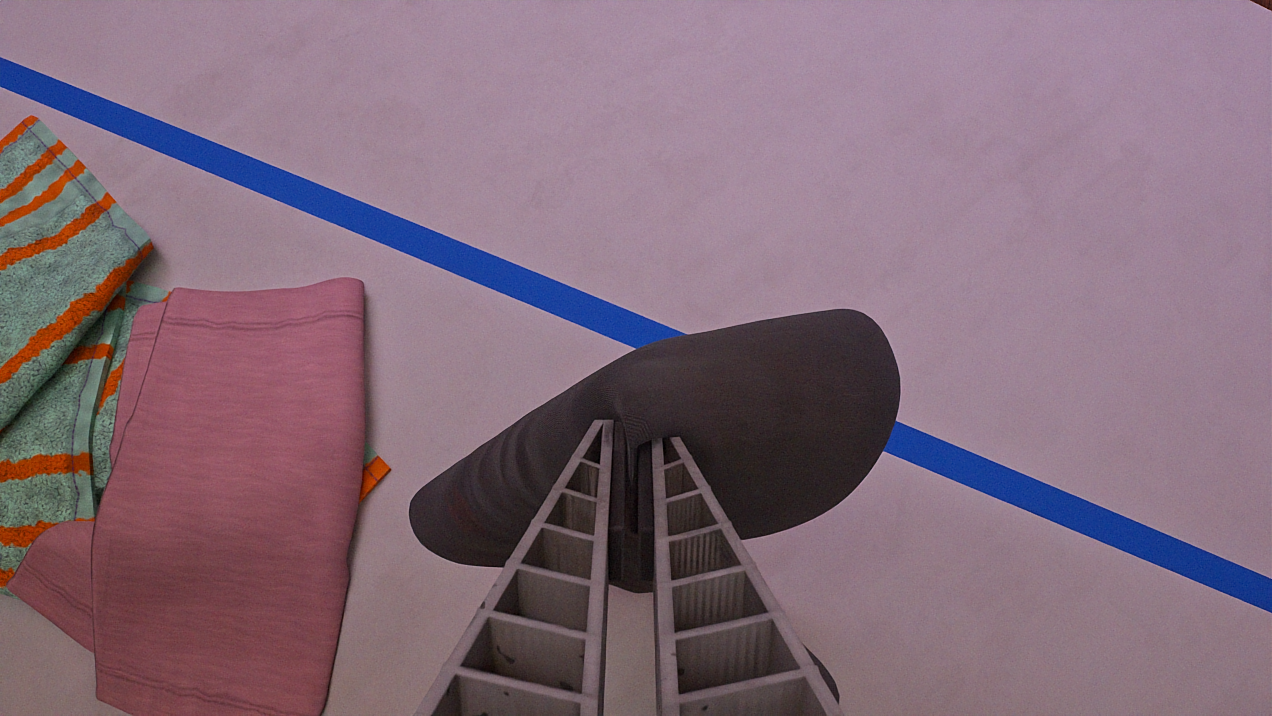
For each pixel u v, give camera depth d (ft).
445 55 1.600
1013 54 1.636
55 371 1.348
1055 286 1.525
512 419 1.444
